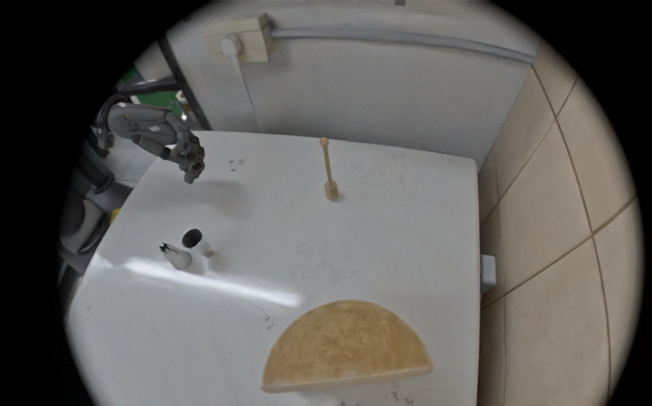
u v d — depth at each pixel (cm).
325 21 40.7
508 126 48.2
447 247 36.8
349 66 47.8
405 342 20.9
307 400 28.9
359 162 44.6
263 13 39.3
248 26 39.2
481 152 59.2
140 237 39.8
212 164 46.1
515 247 40.0
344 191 41.9
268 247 37.9
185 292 35.2
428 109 52.7
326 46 44.9
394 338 21.1
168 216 41.3
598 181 22.8
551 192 31.7
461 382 29.1
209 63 51.0
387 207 40.2
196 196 42.9
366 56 45.4
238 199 42.1
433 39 38.6
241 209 41.2
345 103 55.6
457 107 50.7
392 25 39.5
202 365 30.8
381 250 37.0
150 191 44.2
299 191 42.3
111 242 39.7
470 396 28.3
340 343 20.7
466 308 32.9
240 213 40.8
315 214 40.2
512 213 42.7
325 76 50.6
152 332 32.8
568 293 25.8
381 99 53.0
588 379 20.1
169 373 30.4
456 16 35.6
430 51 42.1
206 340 32.2
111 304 34.7
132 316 33.8
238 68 45.5
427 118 54.7
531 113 38.9
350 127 61.2
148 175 46.1
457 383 29.0
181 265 36.1
